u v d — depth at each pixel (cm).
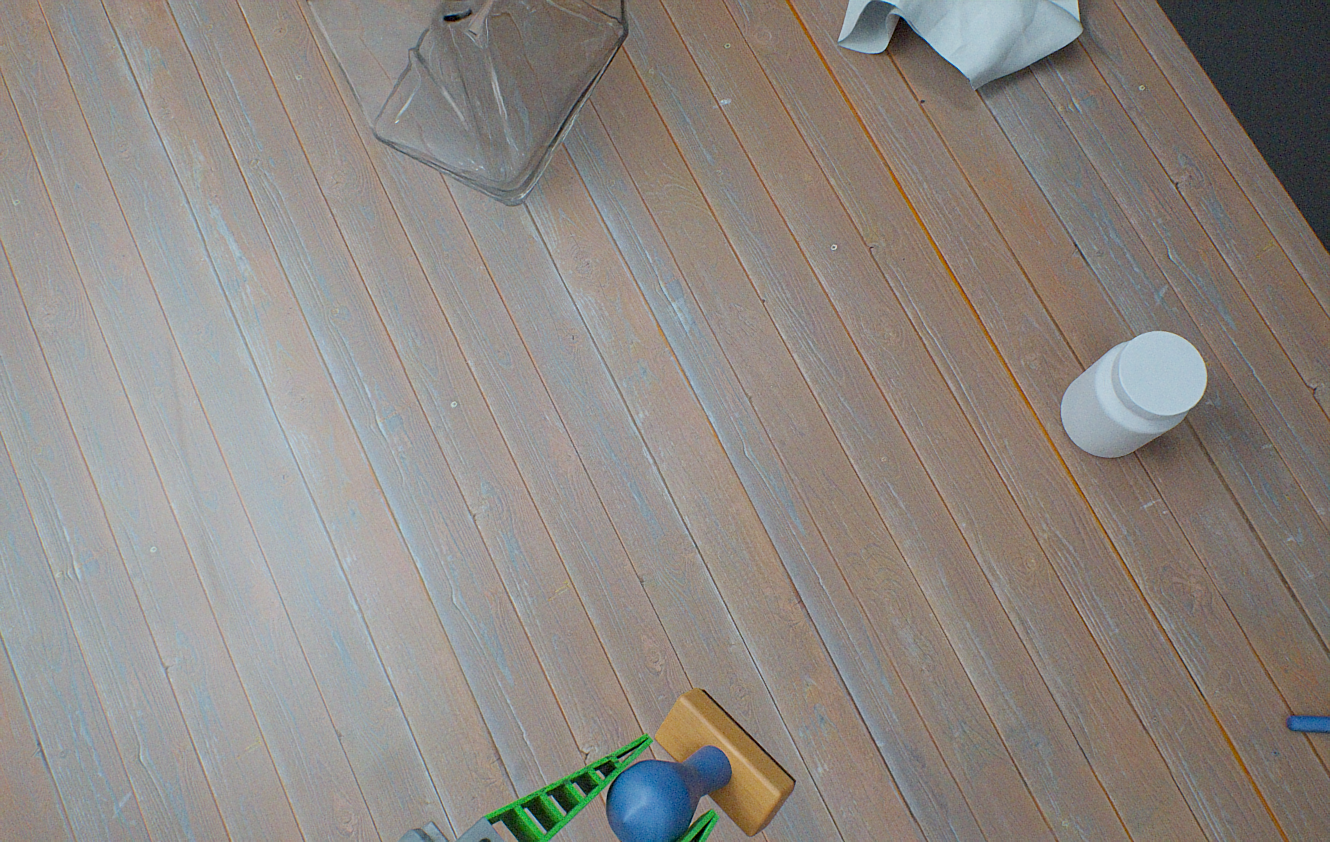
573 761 67.4
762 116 77.6
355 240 75.5
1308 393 72.8
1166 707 68.0
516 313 74.2
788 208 76.0
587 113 77.7
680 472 71.6
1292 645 68.9
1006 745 67.5
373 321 74.1
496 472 71.6
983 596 69.7
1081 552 70.3
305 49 78.9
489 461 71.8
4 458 71.9
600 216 75.8
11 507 71.2
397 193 76.3
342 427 72.4
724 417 72.5
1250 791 66.9
